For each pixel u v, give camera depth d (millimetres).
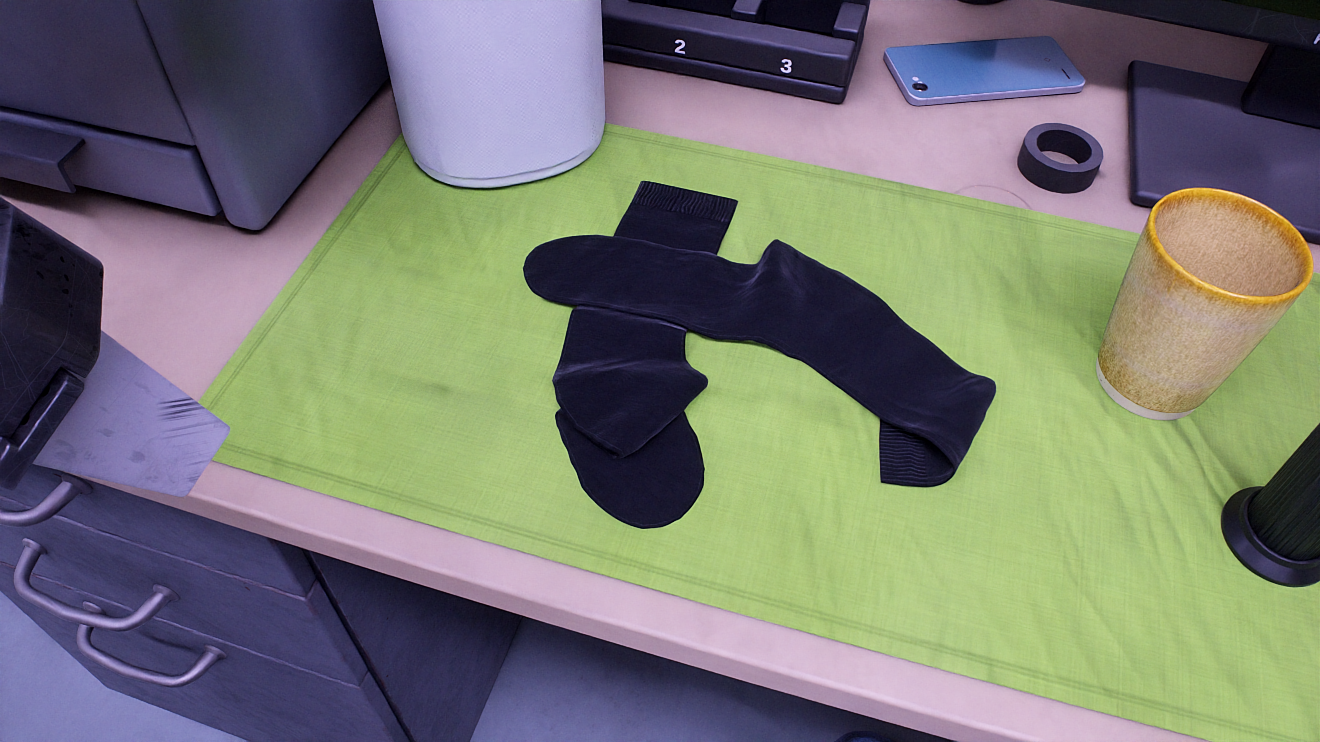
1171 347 491
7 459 165
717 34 708
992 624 464
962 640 458
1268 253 497
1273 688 443
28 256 166
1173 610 468
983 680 446
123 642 925
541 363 562
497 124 610
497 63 578
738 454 524
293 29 596
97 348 176
